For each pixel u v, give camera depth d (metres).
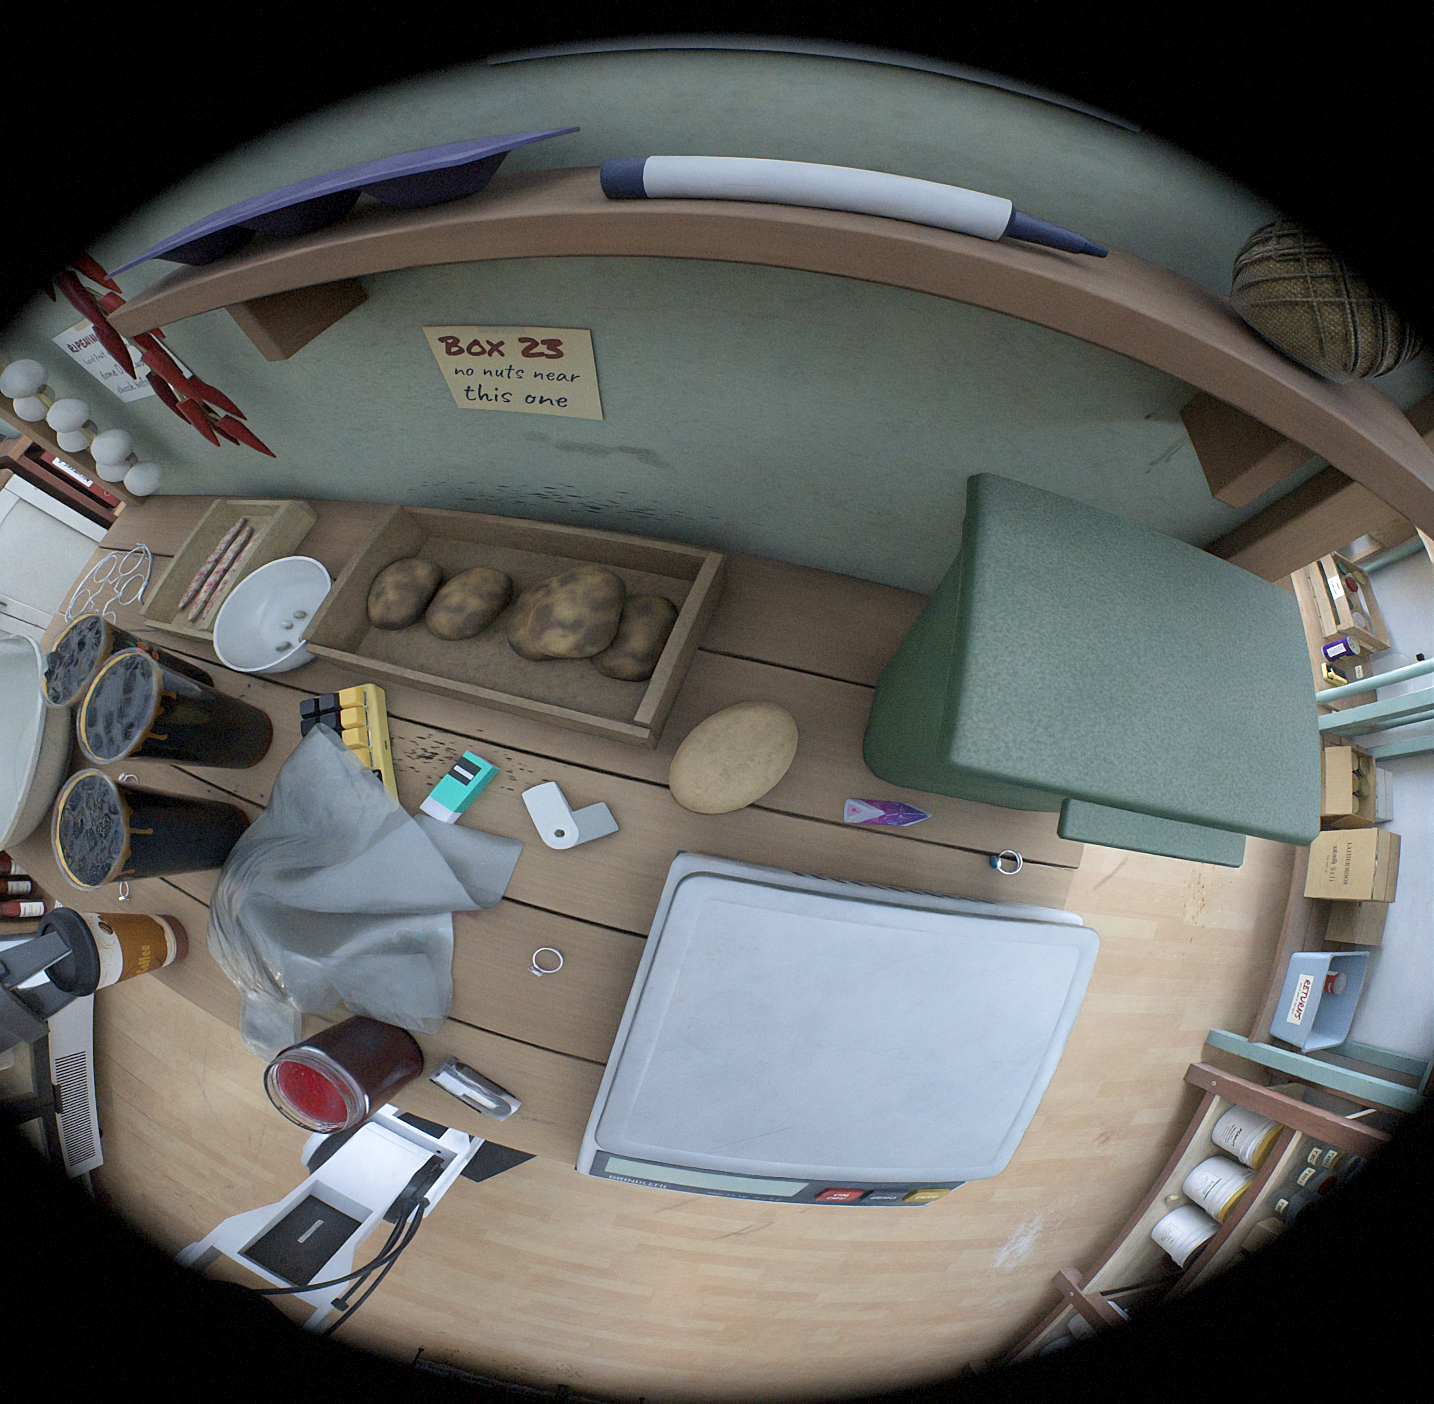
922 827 0.348
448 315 0.192
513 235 0.088
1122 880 1.136
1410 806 0.873
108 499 0.907
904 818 0.337
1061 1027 0.222
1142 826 0.154
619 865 0.340
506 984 0.314
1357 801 0.901
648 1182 0.234
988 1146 0.201
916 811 0.336
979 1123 0.206
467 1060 0.295
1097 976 1.063
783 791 0.355
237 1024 0.290
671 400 0.246
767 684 0.376
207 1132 0.847
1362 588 1.101
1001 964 0.236
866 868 0.340
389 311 0.187
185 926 0.312
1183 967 1.055
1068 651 0.165
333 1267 0.225
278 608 0.391
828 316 0.169
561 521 0.411
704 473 0.311
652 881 0.337
